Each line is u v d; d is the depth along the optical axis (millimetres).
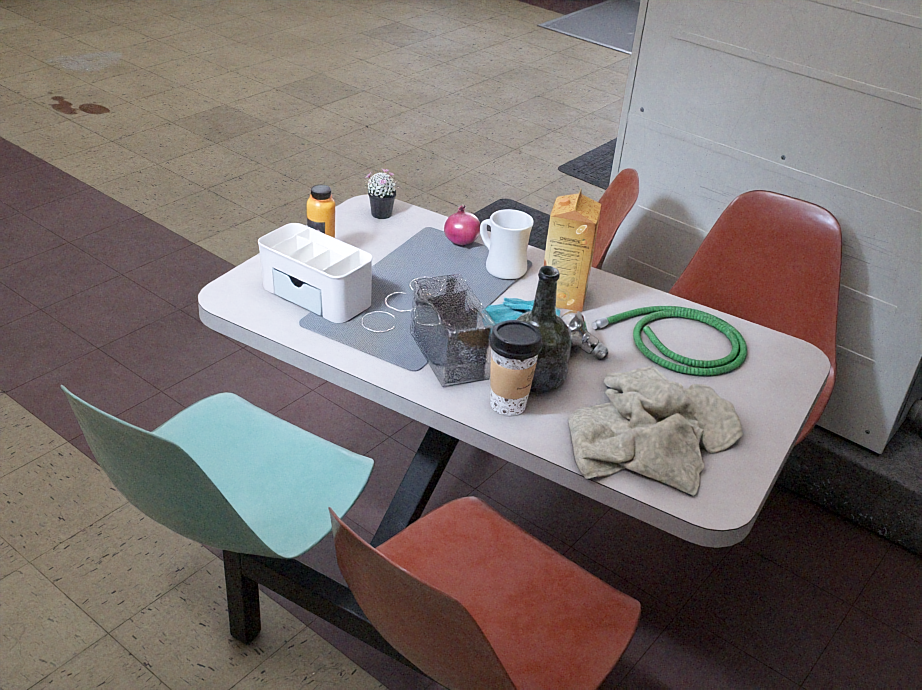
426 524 1898
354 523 2525
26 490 2542
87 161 4072
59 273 3376
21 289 3283
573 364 1873
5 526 2438
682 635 2305
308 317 1934
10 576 2314
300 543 1838
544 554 1859
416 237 2219
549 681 1642
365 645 2224
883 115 2213
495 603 1782
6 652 2147
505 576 1823
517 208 3976
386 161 4261
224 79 4895
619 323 1997
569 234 1933
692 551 2524
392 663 2190
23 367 2949
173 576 2347
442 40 5583
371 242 2195
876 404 2516
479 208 3966
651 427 1625
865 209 2326
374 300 1999
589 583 1806
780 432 1749
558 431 1710
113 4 5709
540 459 1655
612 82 5221
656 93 2544
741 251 2419
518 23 5923
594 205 1961
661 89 2531
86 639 2187
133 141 4254
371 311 1966
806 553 2545
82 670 2123
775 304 2421
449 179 4160
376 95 4858
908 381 2436
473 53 5442
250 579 2107
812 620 2367
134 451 1624
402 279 2071
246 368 3017
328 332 1898
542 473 1668
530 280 2109
